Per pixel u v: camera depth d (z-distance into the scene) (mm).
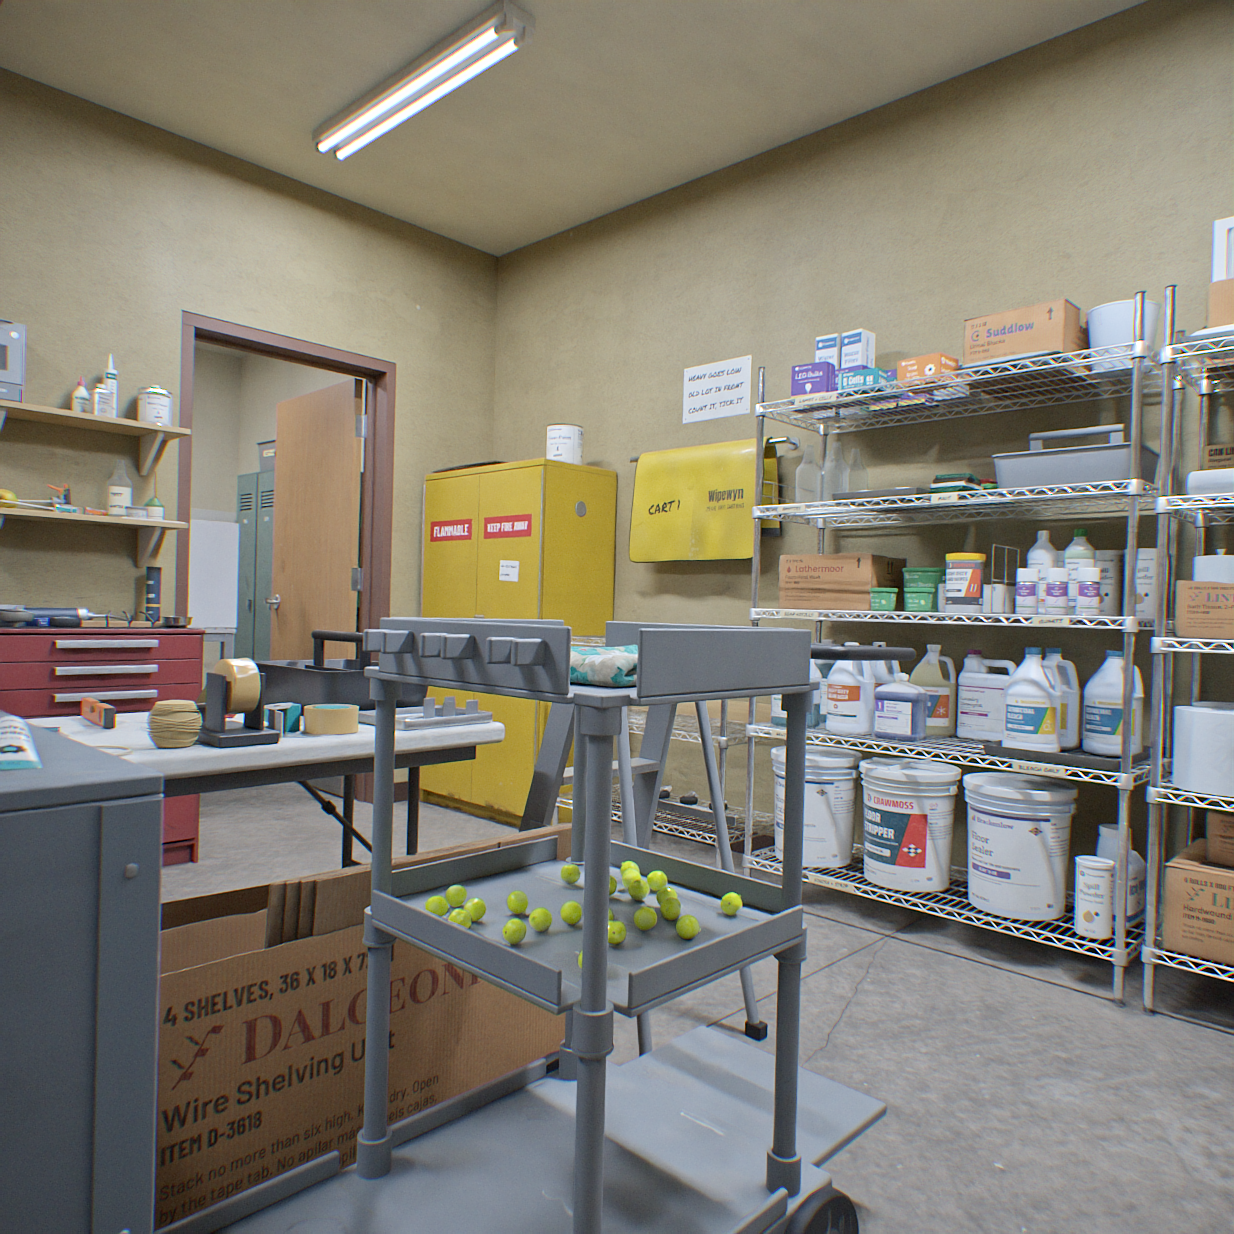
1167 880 2302
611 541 4276
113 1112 575
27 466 3384
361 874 1460
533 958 1023
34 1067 545
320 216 4200
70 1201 560
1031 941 2829
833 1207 1250
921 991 2426
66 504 3436
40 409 3210
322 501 4813
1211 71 2659
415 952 1543
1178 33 2719
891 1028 2203
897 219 3336
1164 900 2306
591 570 4185
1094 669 2854
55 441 3448
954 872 3154
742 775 3780
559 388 4592
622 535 4274
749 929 1145
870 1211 1522
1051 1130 1780
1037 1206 1547
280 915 1395
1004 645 3047
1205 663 2649
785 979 1265
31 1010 543
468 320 4818
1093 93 2880
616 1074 1577
